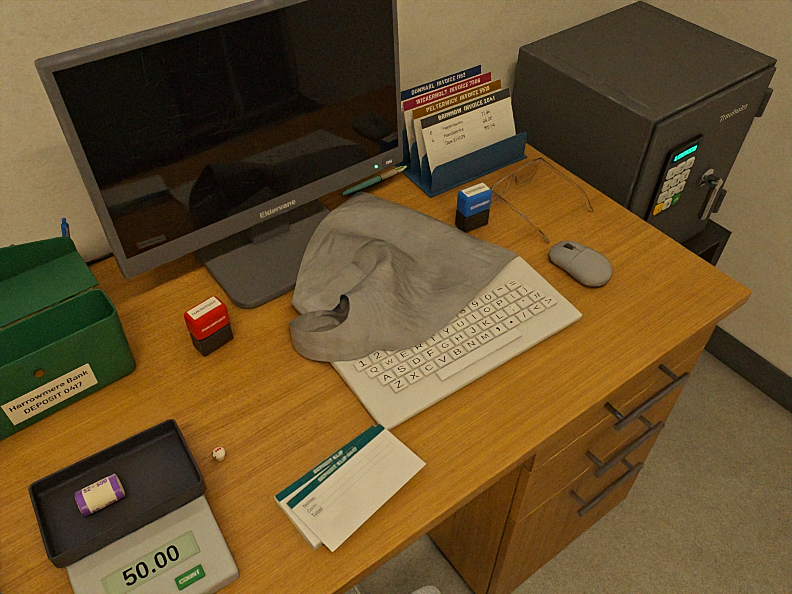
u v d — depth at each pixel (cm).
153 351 101.7
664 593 151.1
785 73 147.9
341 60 100.9
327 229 117.4
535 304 106.2
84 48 80.4
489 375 99.2
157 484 80.2
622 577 153.3
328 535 81.1
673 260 116.3
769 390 186.2
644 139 127.3
